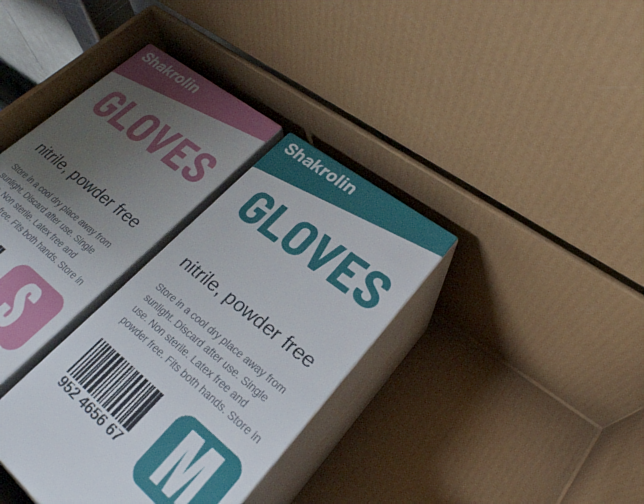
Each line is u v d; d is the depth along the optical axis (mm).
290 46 308
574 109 222
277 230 301
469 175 283
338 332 272
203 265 292
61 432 253
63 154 331
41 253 299
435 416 379
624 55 196
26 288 289
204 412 256
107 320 279
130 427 254
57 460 248
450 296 381
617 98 207
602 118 216
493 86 239
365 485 360
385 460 367
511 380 389
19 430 254
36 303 285
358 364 268
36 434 253
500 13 216
